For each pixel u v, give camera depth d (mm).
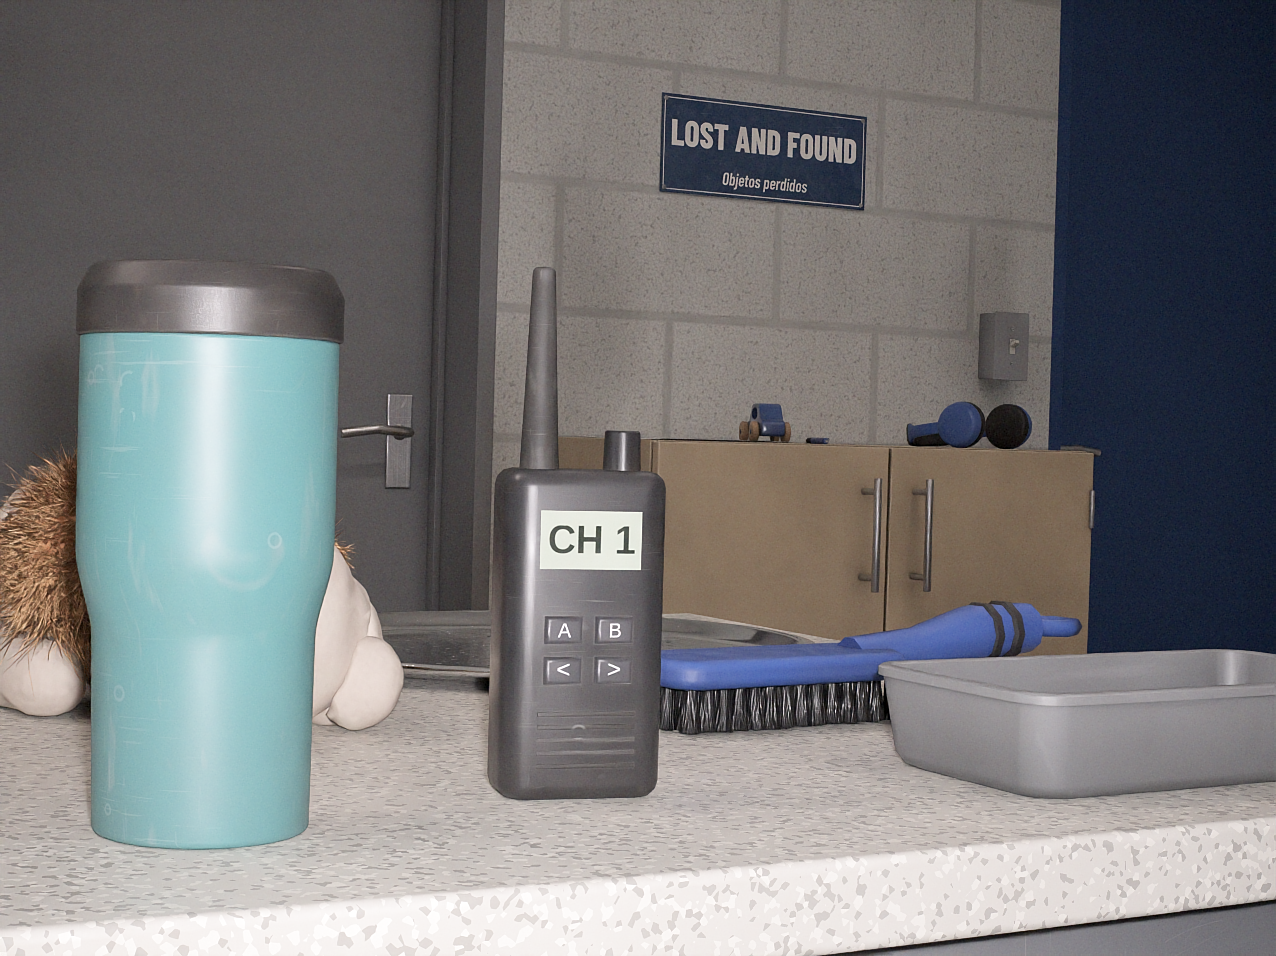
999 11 3600
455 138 3234
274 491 603
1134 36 3955
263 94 3130
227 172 3107
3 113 2944
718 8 3326
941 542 3105
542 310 707
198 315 591
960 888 640
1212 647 4107
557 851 619
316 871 581
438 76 3266
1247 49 4099
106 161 3018
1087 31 3899
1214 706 753
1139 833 677
